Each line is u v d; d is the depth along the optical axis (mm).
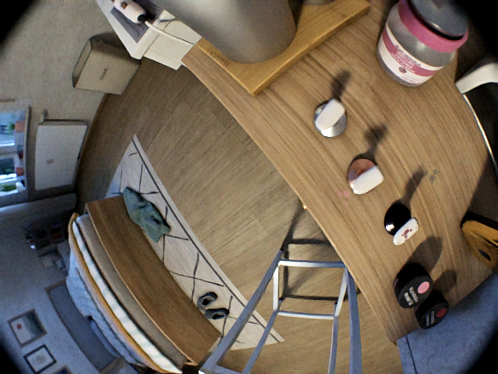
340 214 158
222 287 1199
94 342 1484
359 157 143
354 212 152
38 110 845
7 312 683
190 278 1305
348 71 130
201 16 78
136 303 1027
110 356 1514
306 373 1088
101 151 1582
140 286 1119
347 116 141
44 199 1456
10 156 846
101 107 1487
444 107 94
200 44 165
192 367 1768
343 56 128
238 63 155
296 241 959
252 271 1091
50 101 905
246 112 176
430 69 67
